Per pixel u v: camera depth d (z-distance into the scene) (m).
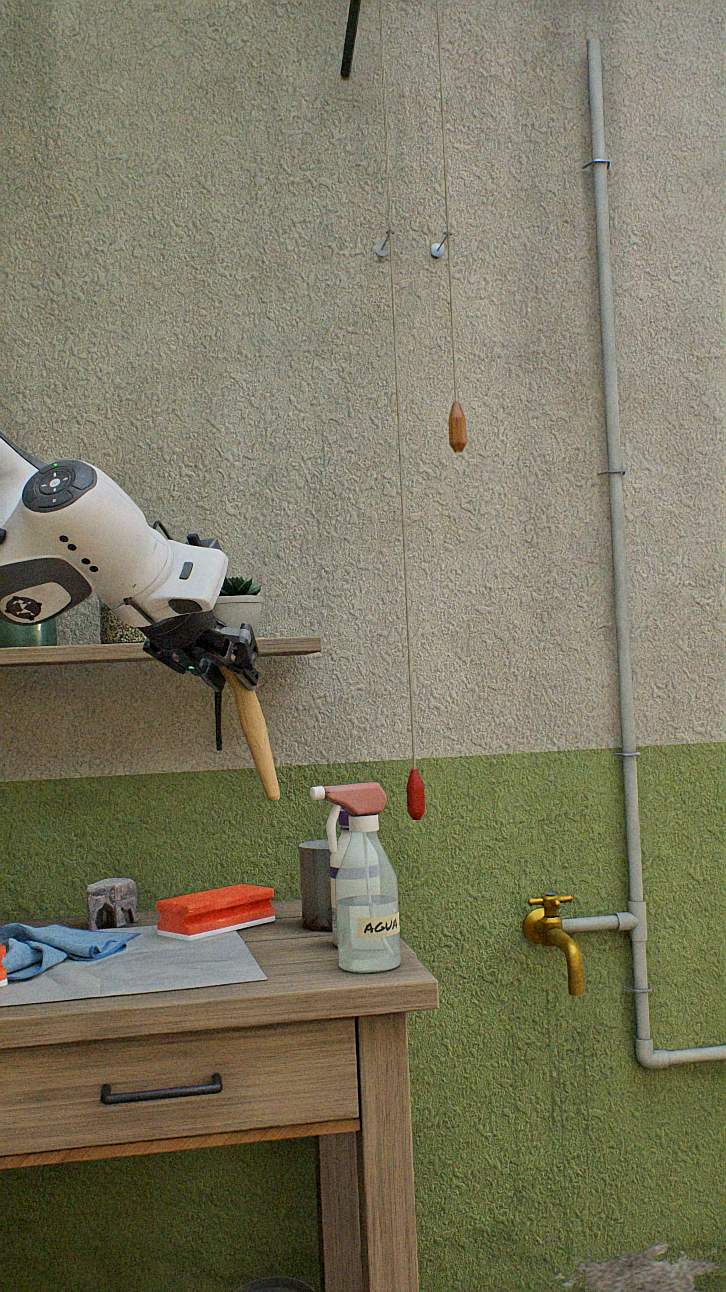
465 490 1.882
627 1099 1.889
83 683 1.773
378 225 1.874
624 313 1.937
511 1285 1.846
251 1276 1.781
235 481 1.822
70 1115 1.243
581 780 1.896
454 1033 1.846
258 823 1.808
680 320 1.953
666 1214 1.892
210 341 1.824
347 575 1.845
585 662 1.904
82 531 1.097
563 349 1.918
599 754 1.902
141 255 1.811
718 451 1.956
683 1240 1.895
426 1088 1.836
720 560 1.949
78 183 1.799
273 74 1.856
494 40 1.918
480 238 1.901
